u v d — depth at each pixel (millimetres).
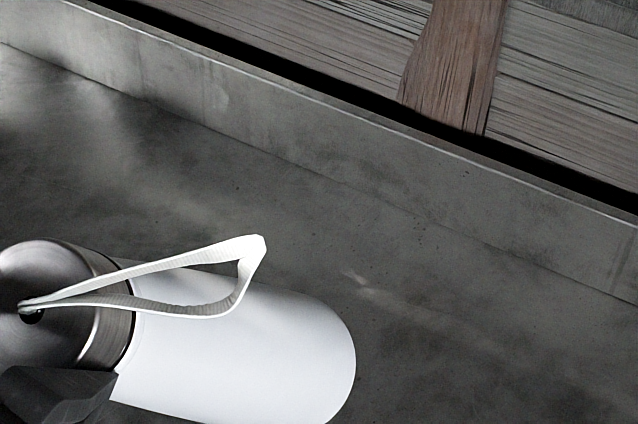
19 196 1105
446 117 1119
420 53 1096
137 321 399
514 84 1069
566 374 993
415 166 1053
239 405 492
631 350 1010
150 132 1163
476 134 1130
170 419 956
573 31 994
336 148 1090
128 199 1106
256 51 1212
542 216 1017
